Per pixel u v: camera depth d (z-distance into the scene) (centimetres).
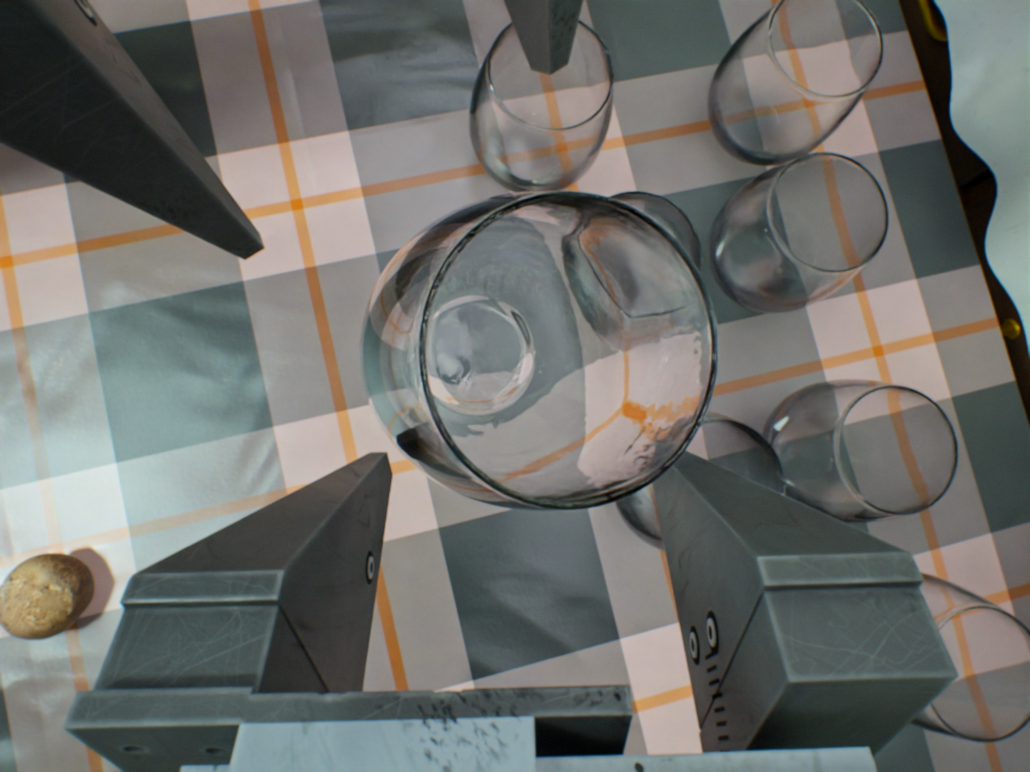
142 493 44.2
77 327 45.0
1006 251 50.0
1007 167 51.3
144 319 45.5
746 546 11.8
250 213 46.9
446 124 48.9
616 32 51.0
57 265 45.3
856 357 49.8
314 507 14.8
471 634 45.2
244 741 9.4
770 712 11.0
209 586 11.2
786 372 49.2
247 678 10.3
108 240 45.8
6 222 45.3
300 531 13.3
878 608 10.9
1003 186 51.9
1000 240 50.4
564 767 9.6
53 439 44.1
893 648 10.4
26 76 9.4
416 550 45.4
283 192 47.3
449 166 48.6
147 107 12.0
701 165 50.4
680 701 45.9
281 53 48.4
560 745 10.4
